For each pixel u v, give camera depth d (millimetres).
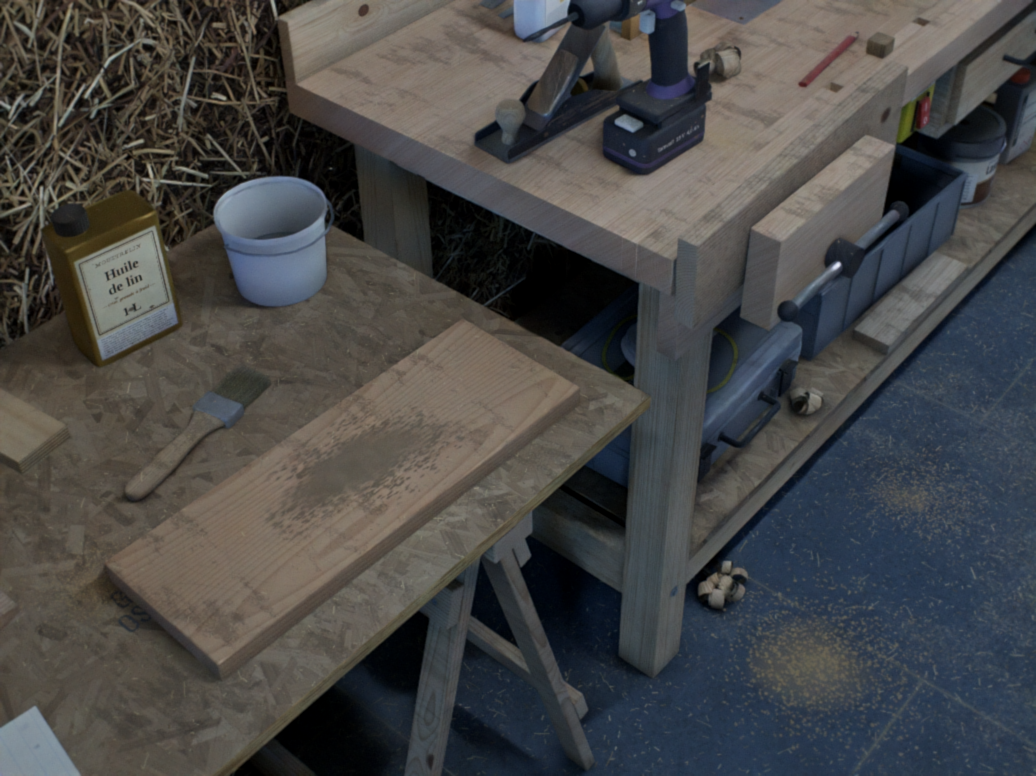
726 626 2200
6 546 1356
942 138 2587
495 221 2343
